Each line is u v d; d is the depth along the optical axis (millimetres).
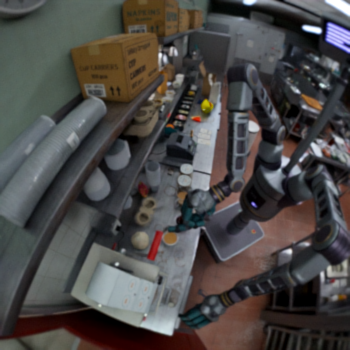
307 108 2369
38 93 438
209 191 687
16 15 207
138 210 1137
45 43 373
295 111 3290
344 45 258
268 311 1179
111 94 595
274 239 1828
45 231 290
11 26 226
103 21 578
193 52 2337
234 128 572
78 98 639
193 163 1469
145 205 1196
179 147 1351
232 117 566
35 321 432
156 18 648
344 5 571
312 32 4111
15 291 194
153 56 656
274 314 1044
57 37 405
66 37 443
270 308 1205
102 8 525
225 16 3863
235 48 4670
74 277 826
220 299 586
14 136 394
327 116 529
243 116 549
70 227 783
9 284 200
